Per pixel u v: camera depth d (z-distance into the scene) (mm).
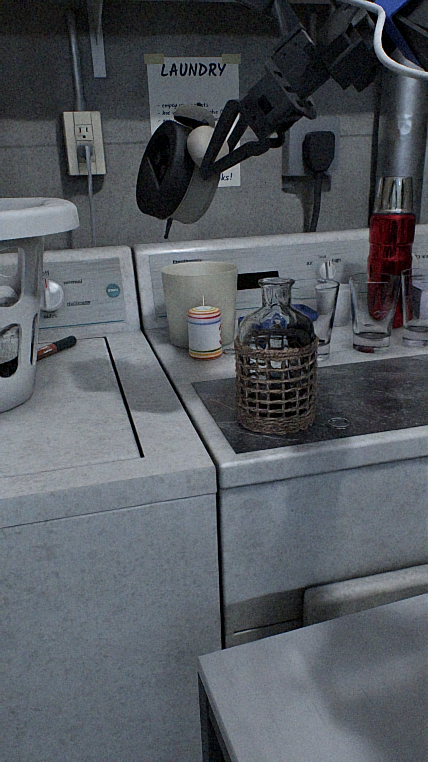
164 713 681
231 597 653
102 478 571
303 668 515
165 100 1212
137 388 794
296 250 1133
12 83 1138
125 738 680
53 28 1125
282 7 530
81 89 1152
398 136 1257
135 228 1285
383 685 496
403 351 899
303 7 1218
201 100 1229
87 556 586
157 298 1075
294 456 606
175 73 1200
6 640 596
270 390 625
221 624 680
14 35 1113
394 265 970
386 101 1256
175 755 708
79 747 667
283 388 623
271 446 618
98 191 1241
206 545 616
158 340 1003
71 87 1165
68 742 661
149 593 619
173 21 1169
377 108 1325
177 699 679
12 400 733
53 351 941
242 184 1309
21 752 649
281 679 505
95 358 920
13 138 1170
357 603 661
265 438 636
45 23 1119
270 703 483
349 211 1391
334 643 540
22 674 615
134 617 625
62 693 636
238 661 525
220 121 538
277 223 1358
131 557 599
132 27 1156
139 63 1180
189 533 606
